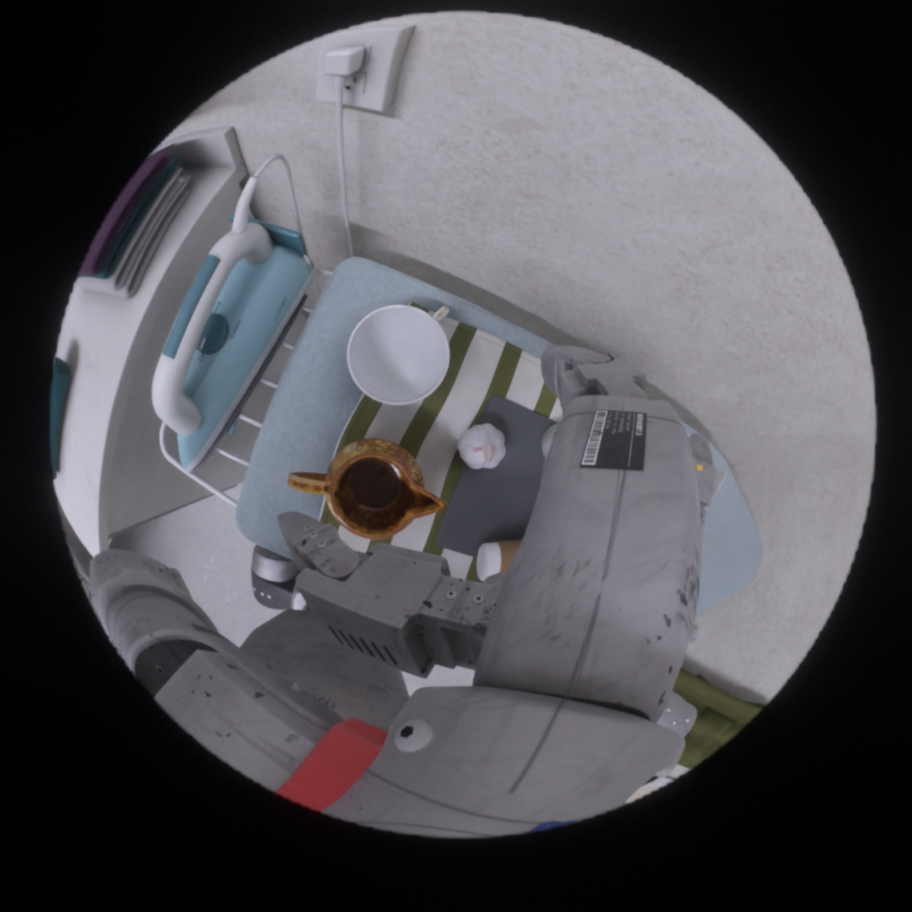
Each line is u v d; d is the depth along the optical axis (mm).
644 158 202
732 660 542
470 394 418
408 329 379
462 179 320
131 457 372
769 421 508
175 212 297
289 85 185
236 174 336
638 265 346
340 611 75
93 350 268
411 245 494
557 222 338
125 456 352
